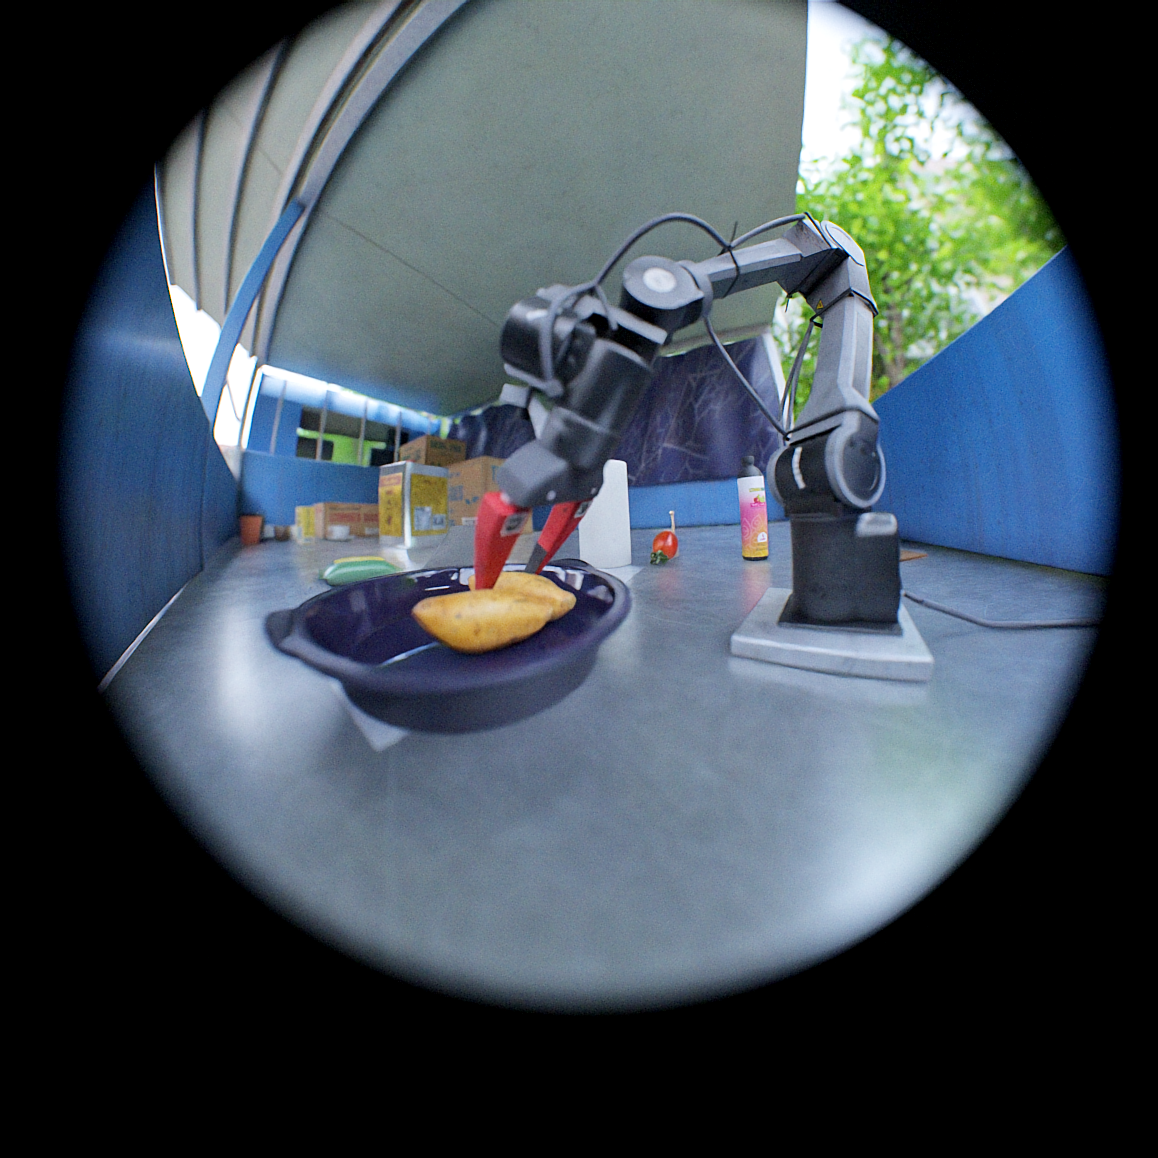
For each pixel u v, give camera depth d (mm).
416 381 1638
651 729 110
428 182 478
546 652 117
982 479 174
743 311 1122
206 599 169
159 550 111
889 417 383
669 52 210
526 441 1835
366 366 1340
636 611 290
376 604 223
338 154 292
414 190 489
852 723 76
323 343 1029
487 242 737
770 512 1161
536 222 685
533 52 213
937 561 220
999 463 145
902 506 364
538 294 177
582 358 173
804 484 179
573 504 249
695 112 338
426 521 962
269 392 1092
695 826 53
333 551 706
